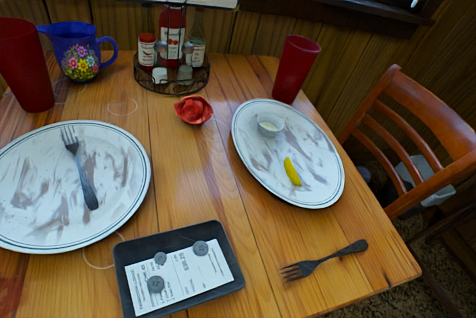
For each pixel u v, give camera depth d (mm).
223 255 386
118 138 474
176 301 327
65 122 468
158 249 372
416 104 816
